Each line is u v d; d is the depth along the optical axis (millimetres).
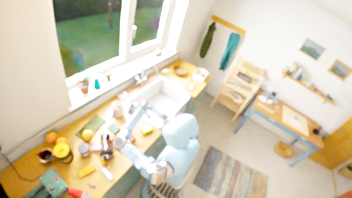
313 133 2161
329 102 2123
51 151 791
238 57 2658
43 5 566
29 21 539
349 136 2152
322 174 2456
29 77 649
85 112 1153
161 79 1860
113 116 1255
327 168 2607
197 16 2211
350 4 757
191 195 1688
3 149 591
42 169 727
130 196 1462
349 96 2074
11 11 444
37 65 669
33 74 665
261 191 1952
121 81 1409
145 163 772
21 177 622
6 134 597
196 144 907
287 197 1956
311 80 2289
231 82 2663
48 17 617
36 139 789
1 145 557
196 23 2314
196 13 2129
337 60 1973
